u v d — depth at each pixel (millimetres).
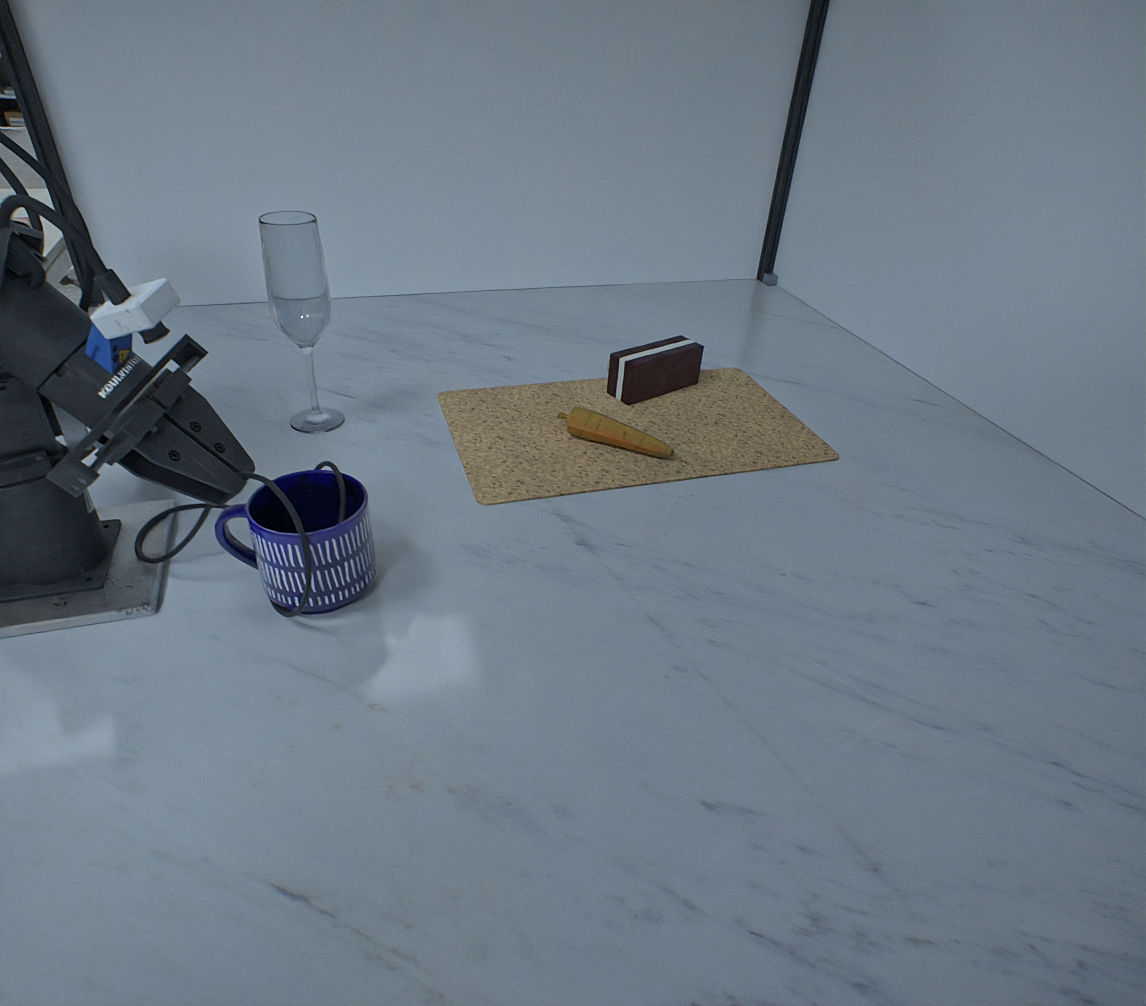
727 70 1124
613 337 1069
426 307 1123
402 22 963
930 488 781
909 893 417
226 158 986
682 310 1181
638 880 414
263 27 921
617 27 1044
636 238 1230
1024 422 876
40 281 443
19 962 362
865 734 508
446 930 385
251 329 1016
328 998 356
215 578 597
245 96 955
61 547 551
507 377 938
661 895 408
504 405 869
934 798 470
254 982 360
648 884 413
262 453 756
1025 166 832
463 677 528
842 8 1072
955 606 626
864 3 1031
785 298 1263
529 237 1173
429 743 481
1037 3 798
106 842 412
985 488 788
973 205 904
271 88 958
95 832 417
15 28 850
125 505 654
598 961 378
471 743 483
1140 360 742
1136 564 692
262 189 1019
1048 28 789
